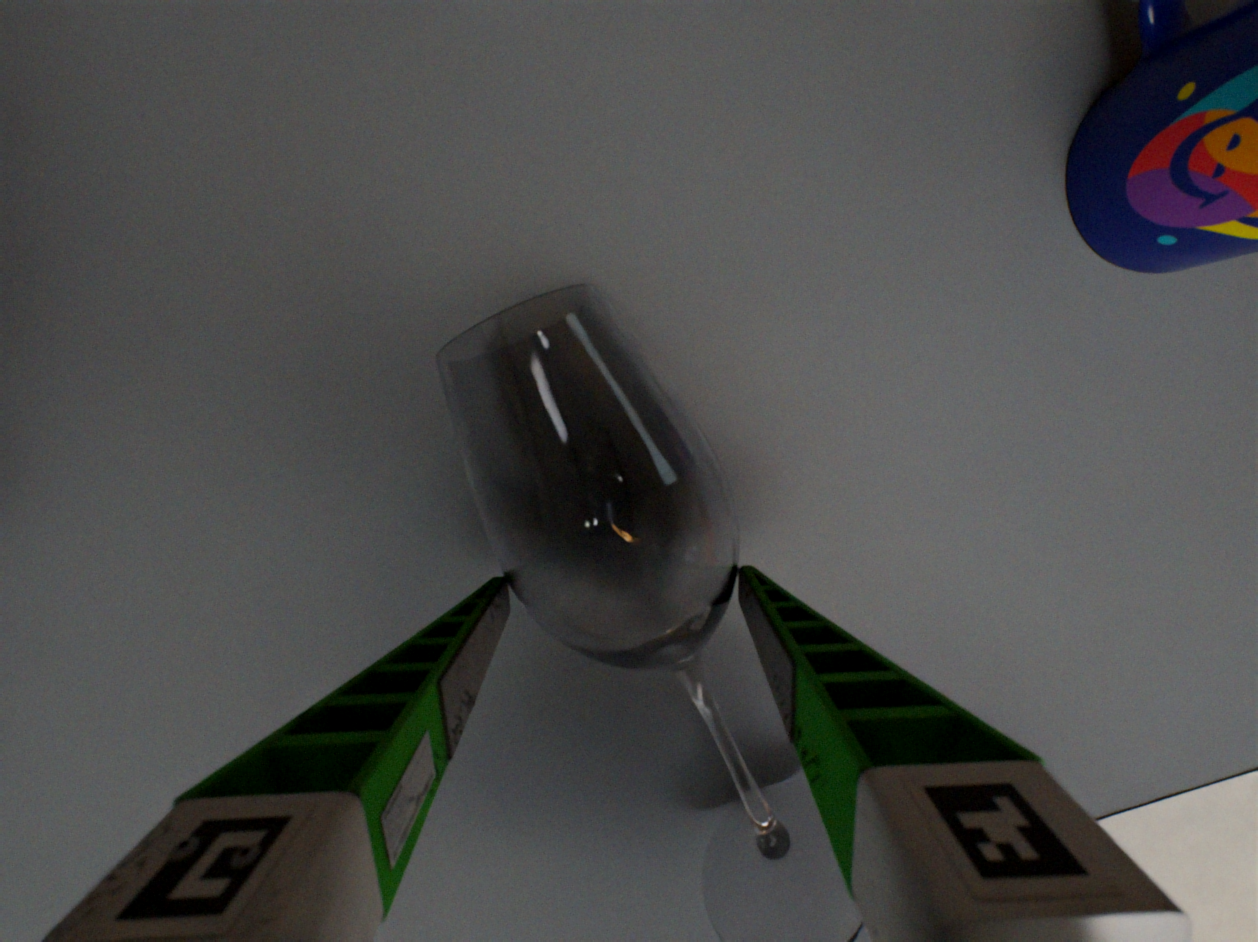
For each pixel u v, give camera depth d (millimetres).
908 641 225
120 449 208
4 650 217
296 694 222
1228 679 231
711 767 230
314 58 194
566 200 201
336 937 73
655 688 225
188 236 200
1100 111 193
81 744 222
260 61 193
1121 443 217
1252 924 243
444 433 211
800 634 128
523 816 231
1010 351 212
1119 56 200
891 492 218
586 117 198
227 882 67
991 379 213
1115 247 200
